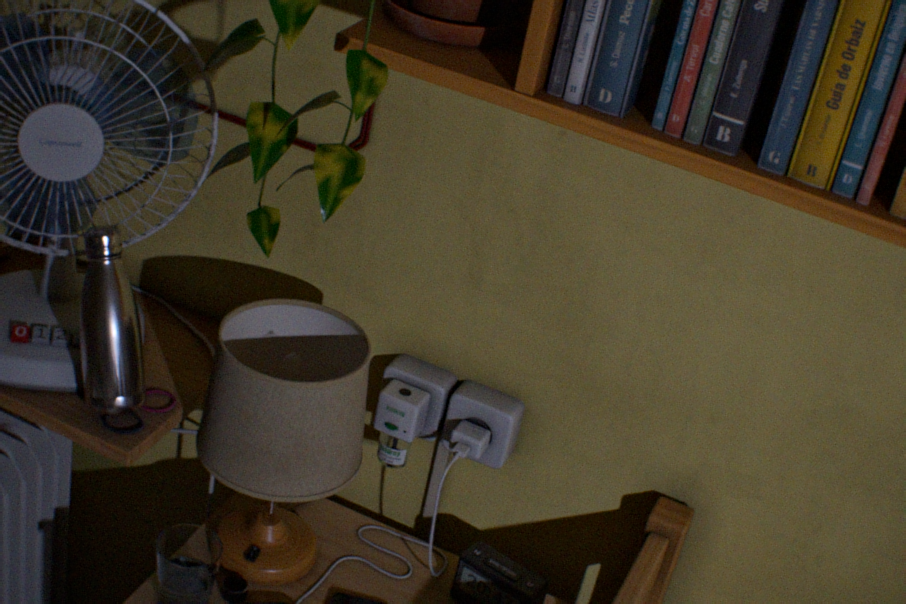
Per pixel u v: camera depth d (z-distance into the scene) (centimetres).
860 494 156.9
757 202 148.2
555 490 173.5
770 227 148.8
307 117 166.4
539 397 169.0
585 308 161.7
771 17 118.1
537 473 173.6
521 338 166.7
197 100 171.7
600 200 155.5
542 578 166.9
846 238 145.8
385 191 166.1
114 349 157.5
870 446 154.1
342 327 164.0
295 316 165.3
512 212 160.5
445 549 184.3
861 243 145.3
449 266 166.7
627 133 125.0
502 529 179.2
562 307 162.8
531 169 157.4
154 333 179.0
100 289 156.8
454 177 161.7
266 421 152.1
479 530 180.8
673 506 164.2
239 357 165.6
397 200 166.0
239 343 164.2
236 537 169.1
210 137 173.1
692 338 157.7
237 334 162.9
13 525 184.4
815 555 162.4
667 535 161.6
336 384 152.0
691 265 154.2
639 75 127.6
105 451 159.1
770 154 122.4
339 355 166.2
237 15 164.6
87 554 213.7
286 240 174.7
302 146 167.6
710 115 125.2
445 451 176.6
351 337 163.5
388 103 161.3
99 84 161.2
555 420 169.4
